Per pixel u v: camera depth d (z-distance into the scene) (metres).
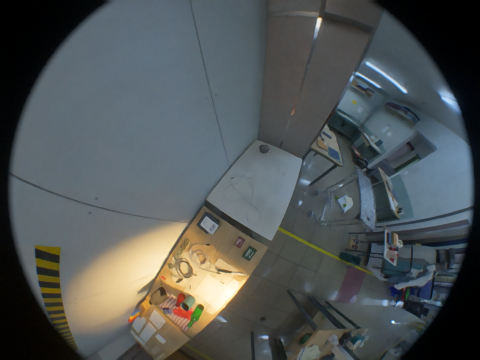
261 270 0.994
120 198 0.156
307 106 0.430
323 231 1.131
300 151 0.816
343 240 0.987
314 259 0.960
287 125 0.668
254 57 0.218
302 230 1.191
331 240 1.039
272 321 0.553
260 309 0.691
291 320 0.510
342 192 1.389
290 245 1.116
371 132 1.147
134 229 0.225
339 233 1.060
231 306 0.736
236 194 0.665
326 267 0.855
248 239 0.547
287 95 0.441
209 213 0.611
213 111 0.325
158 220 0.344
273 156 0.810
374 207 0.391
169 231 0.447
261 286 0.879
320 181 1.537
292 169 0.739
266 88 0.466
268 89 0.467
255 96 0.483
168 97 0.150
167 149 0.256
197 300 0.343
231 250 0.519
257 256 0.494
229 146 0.614
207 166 0.525
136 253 0.241
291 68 0.257
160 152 0.237
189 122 0.269
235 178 0.723
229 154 0.675
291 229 1.218
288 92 0.417
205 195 0.669
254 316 0.632
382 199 0.761
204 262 0.477
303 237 1.142
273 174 0.723
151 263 0.349
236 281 0.421
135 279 0.222
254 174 0.731
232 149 0.672
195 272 0.445
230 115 0.430
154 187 0.273
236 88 0.321
